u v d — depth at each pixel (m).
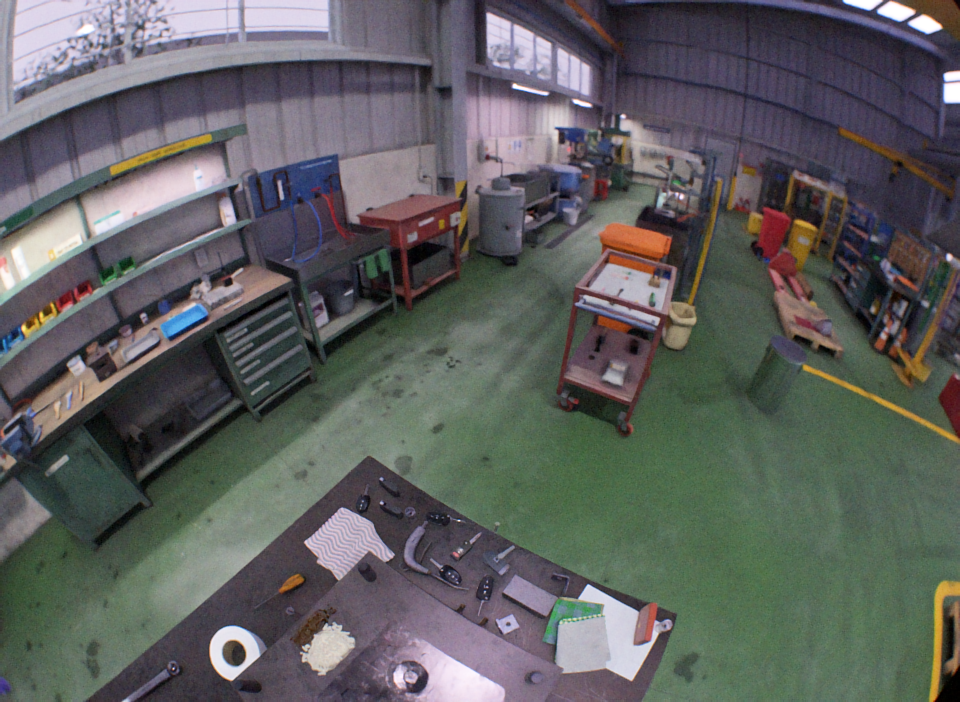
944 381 1.751
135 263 1.600
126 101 1.209
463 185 3.867
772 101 6.168
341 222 3.012
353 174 2.945
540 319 3.200
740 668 0.767
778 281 3.905
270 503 1.670
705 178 2.829
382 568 0.688
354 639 0.540
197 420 1.988
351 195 3.019
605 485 1.772
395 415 2.268
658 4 6.546
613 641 0.614
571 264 4.254
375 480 1.069
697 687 0.771
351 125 2.867
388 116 3.174
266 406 2.308
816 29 3.771
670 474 1.774
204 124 1.796
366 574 0.626
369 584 0.653
